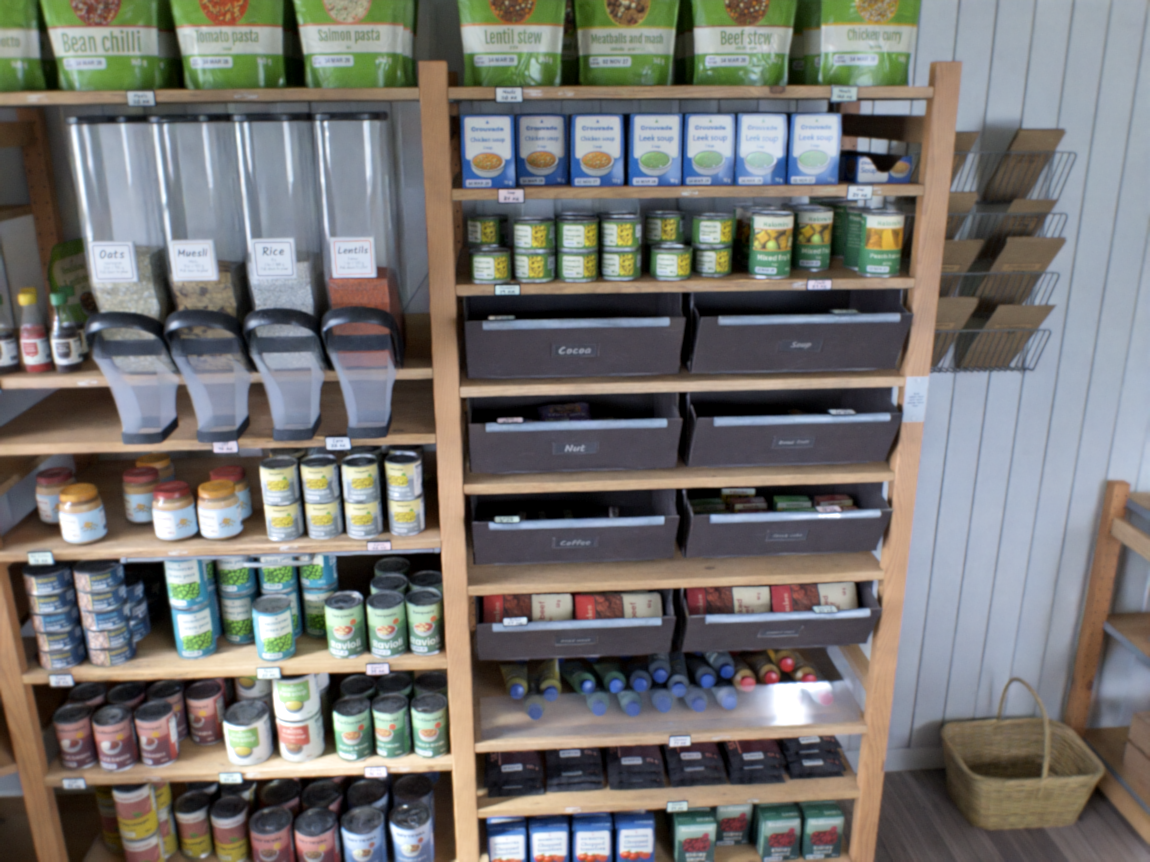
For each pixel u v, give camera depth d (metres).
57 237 2.064
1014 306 2.126
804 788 2.080
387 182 1.602
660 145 1.650
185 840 2.111
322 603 1.966
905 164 1.714
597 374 1.767
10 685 1.861
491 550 1.837
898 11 1.616
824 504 1.971
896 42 1.629
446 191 1.634
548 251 1.704
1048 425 2.404
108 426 1.817
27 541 1.825
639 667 2.112
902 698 2.614
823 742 2.141
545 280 1.715
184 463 2.226
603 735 1.998
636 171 1.660
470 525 2.137
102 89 1.565
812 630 1.927
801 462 1.847
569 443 1.765
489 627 1.844
